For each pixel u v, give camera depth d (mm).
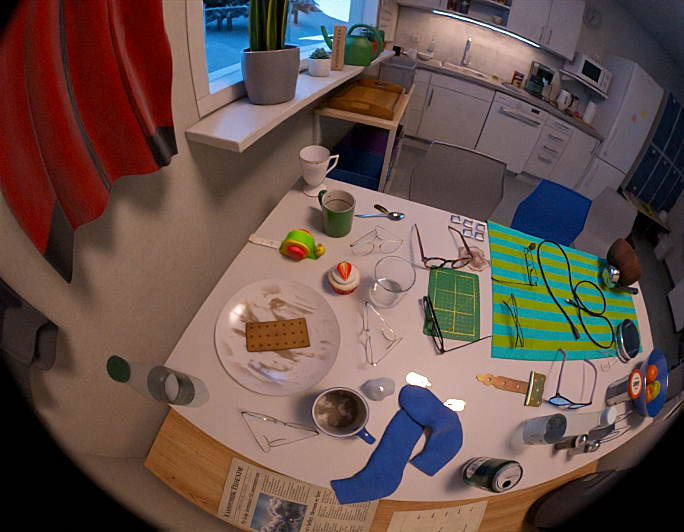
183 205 478
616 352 297
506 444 216
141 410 283
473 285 509
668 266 1199
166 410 385
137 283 357
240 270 486
